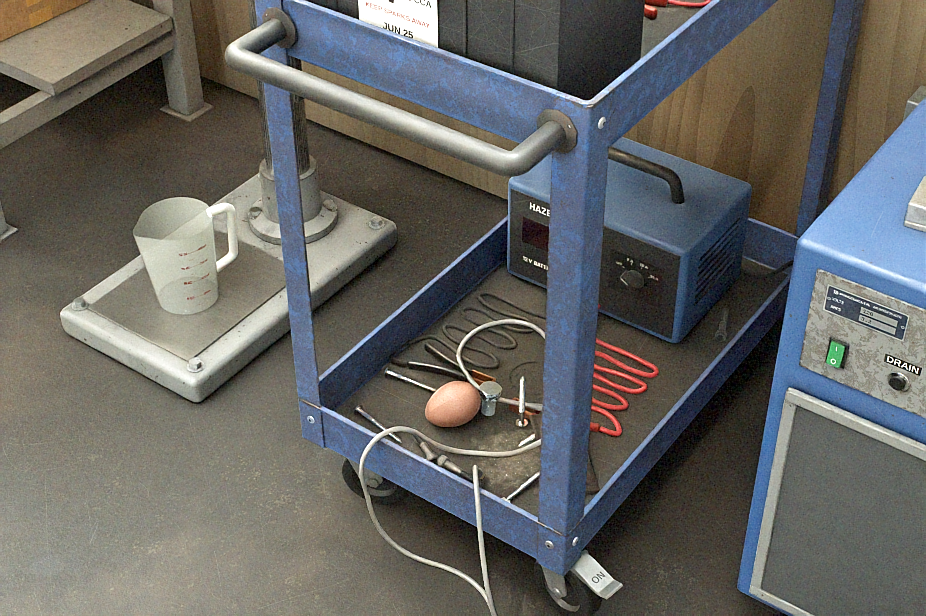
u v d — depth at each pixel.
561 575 1.779
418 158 2.668
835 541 1.707
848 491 1.651
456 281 2.156
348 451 1.922
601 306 2.131
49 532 2.010
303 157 2.377
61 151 2.739
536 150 1.350
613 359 2.067
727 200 2.069
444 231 2.538
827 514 1.691
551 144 1.366
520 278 2.217
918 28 1.941
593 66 1.433
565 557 1.758
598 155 1.404
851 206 1.565
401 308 2.057
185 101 2.802
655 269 2.026
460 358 2.053
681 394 2.019
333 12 1.490
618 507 2.039
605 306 2.126
